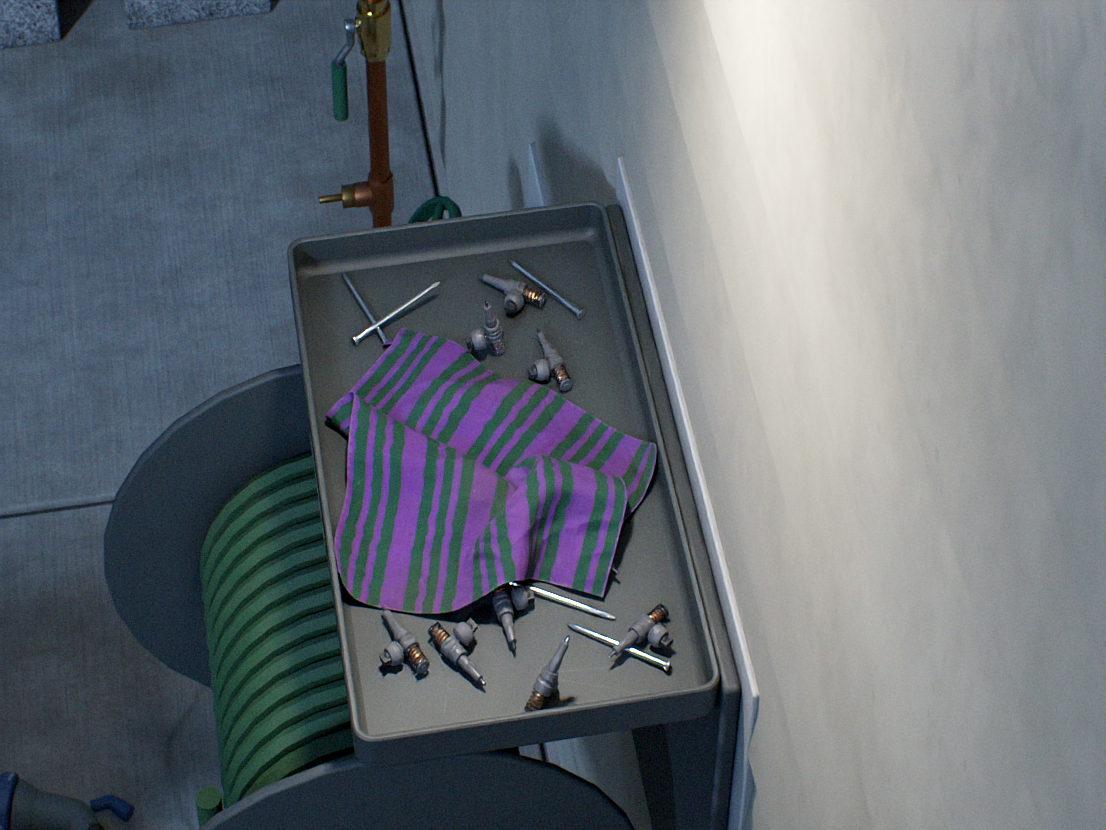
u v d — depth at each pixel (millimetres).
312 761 1706
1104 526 892
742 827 1626
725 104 1459
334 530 1657
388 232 1789
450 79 2898
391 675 1590
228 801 1762
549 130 2161
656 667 1596
